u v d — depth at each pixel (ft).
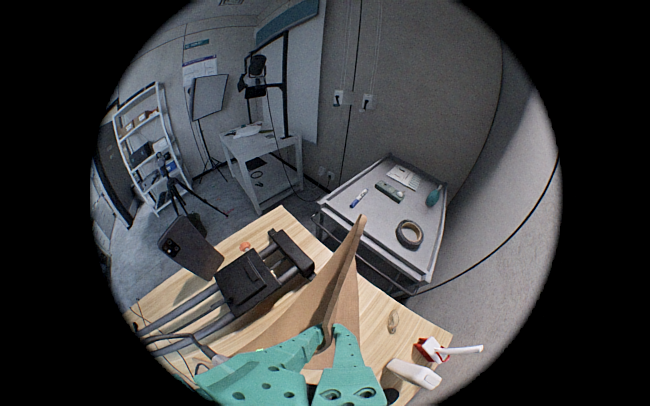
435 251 1.161
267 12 2.214
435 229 1.474
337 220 1.513
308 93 3.658
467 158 1.857
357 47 2.122
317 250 0.989
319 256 0.954
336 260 0.546
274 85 2.735
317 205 1.617
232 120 6.217
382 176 2.284
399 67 1.897
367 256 2.266
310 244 1.022
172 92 2.560
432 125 2.149
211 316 0.481
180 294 0.488
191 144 4.962
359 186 2.023
